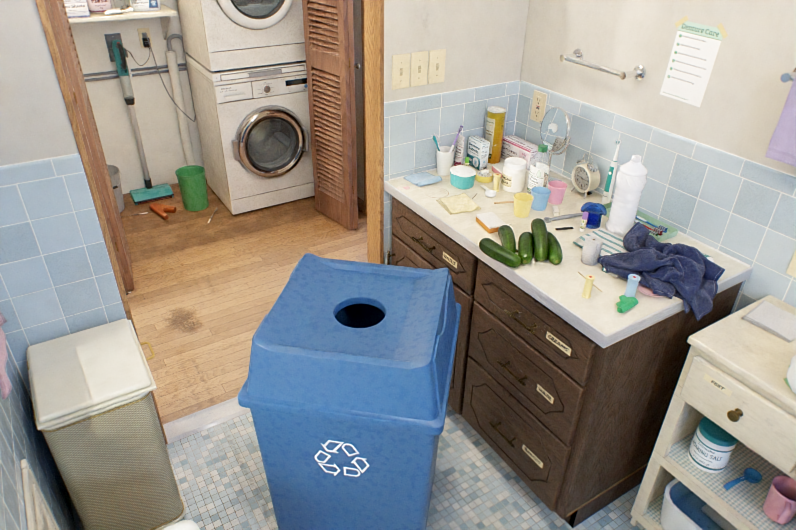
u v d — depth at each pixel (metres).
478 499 2.040
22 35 1.415
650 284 1.583
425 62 2.047
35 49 1.442
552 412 1.728
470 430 2.302
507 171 2.096
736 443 1.664
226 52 3.275
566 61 2.106
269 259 3.340
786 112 1.463
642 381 1.703
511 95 2.332
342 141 3.348
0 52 1.408
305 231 3.623
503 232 1.783
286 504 1.702
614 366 1.561
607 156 2.060
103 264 1.773
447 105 2.185
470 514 1.990
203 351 2.665
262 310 2.934
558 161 2.264
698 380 1.541
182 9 3.444
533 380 1.762
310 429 1.500
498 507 2.014
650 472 1.805
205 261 3.310
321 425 1.484
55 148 1.565
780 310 1.609
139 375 1.645
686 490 1.912
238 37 3.270
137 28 3.602
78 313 1.802
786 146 1.484
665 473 1.879
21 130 1.504
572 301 1.563
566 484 1.797
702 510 1.868
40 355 1.707
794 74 1.440
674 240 1.853
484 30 2.125
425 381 1.366
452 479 2.107
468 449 2.223
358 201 3.861
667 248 1.655
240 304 2.973
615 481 1.962
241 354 2.653
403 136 2.144
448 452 2.209
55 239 1.666
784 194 1.592
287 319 1.509
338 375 1.399
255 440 2.240
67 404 1.548
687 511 1.873
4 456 1.246
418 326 1.496
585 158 2.079
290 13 3.361
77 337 1.779
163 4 3.621
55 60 1.468
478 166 2.285
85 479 1.659
